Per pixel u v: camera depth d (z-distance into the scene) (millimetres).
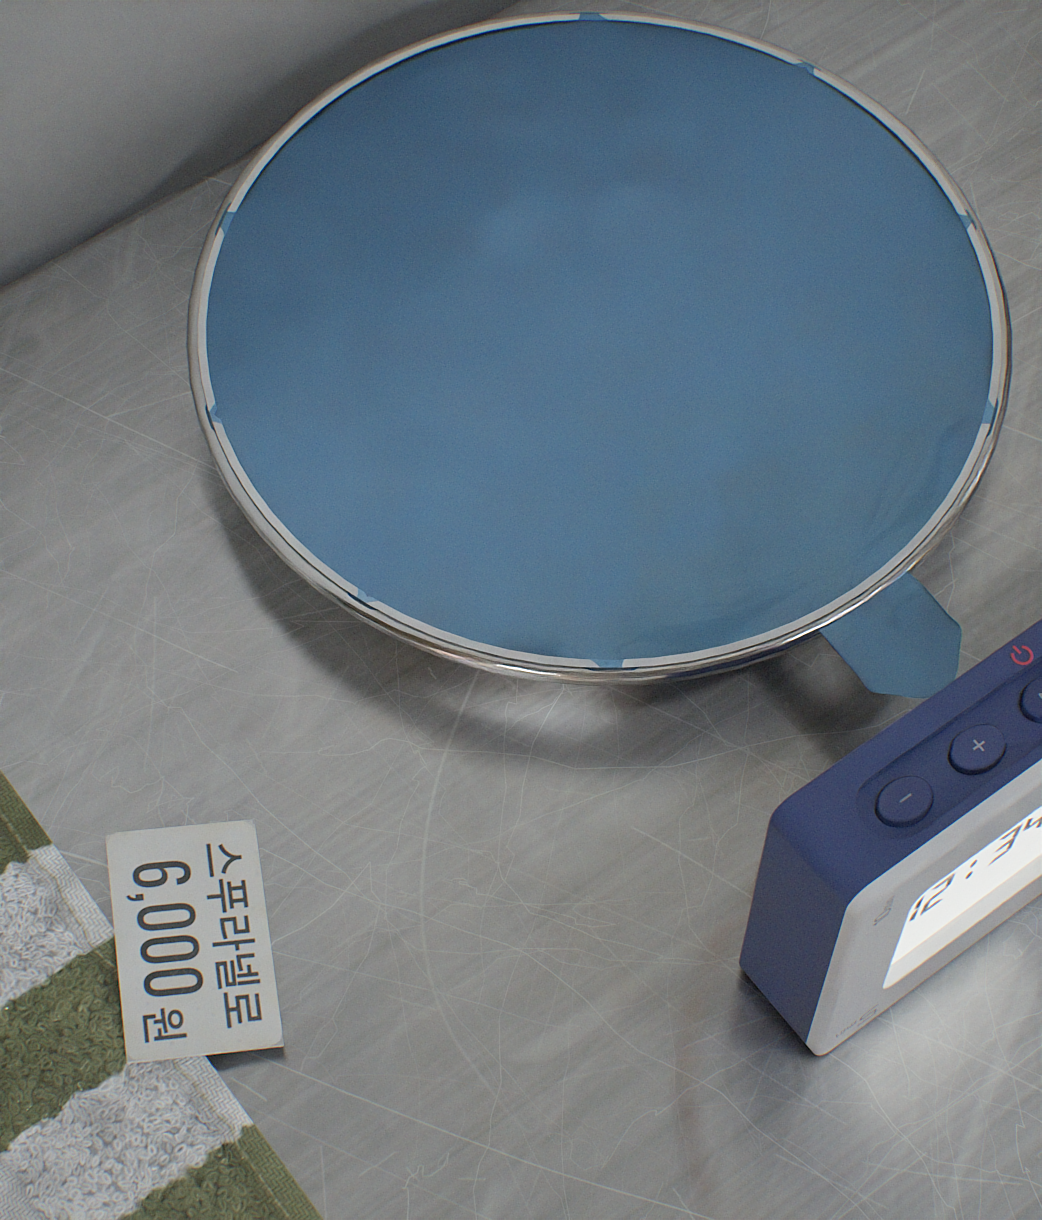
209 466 560
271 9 581
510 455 535
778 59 590
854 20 625
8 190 570
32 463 560
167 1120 482
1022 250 591
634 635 514
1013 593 545
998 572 548
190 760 525
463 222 566
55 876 507
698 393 543
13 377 571
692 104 582
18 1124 482
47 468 560
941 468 535
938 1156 484
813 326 552
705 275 559
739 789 522
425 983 501
